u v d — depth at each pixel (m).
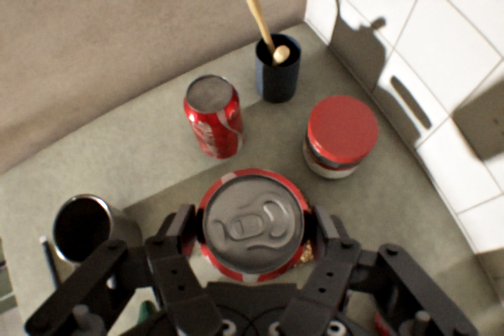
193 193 0.417
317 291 0.090
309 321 0.075
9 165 0.467
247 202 0.157
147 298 0.371
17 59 0.323
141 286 0.125
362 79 0.453
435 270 0.358
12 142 0.430
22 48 0.315
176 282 0.095
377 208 0.393
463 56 0.259
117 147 0.449
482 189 0.310
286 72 0.387
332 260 0.106
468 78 0.266
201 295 0.089
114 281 0.121
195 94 0.333
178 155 0.438
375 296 0.119
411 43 0.319
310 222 0.169
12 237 0.409
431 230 0.377
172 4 0.382
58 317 0.081
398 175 0.407
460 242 0.367
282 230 0.154
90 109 0.472
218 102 0.327
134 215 0.411
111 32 0.371
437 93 0.319
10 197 0.432
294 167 0.421
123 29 0.377
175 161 0.435
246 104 0.460
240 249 0.153
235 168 0.426
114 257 0.115
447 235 0.372
